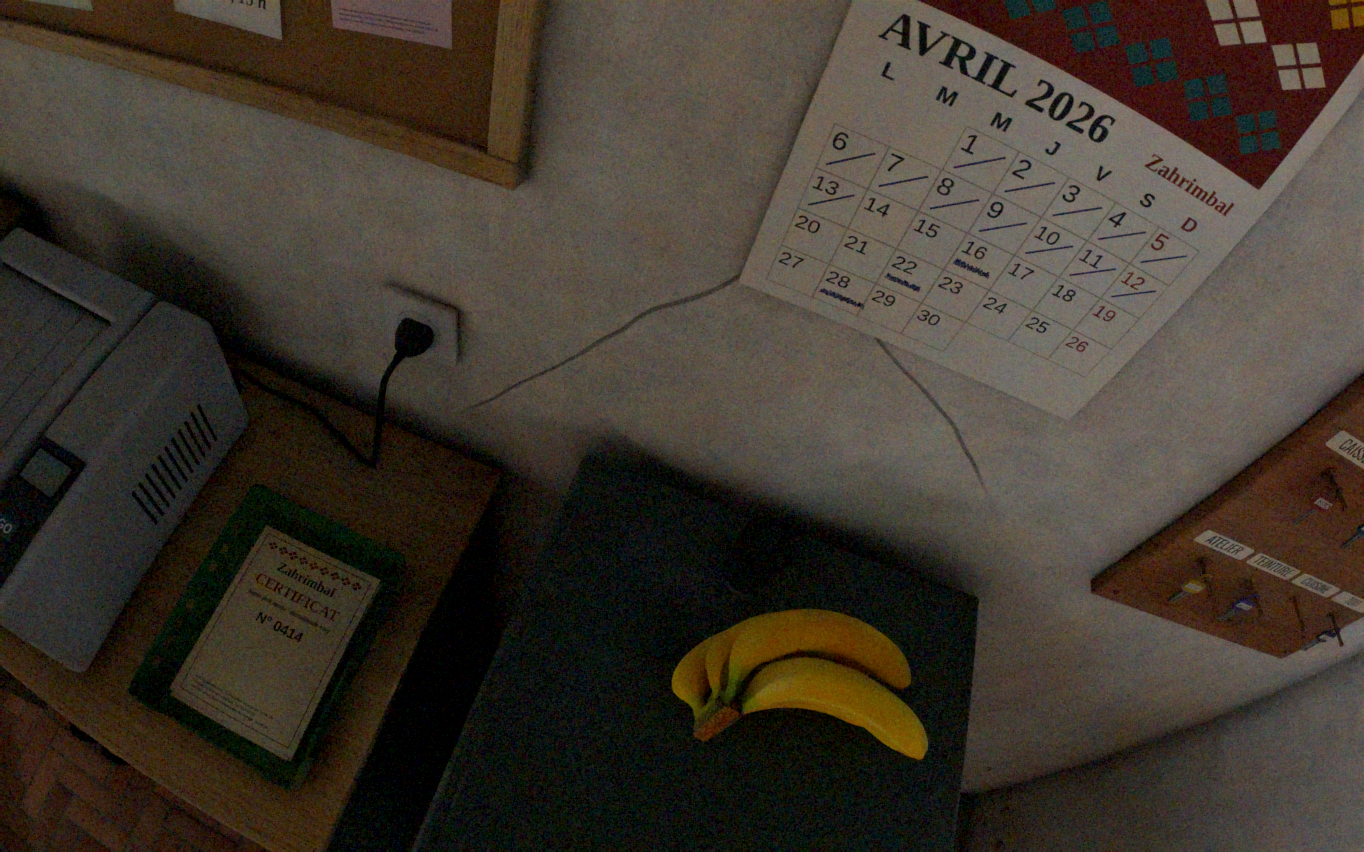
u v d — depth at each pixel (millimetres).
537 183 529
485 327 675
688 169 486
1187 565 609
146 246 746
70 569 501
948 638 689
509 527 988
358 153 550
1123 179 384
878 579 712
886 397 597
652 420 710
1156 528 617
